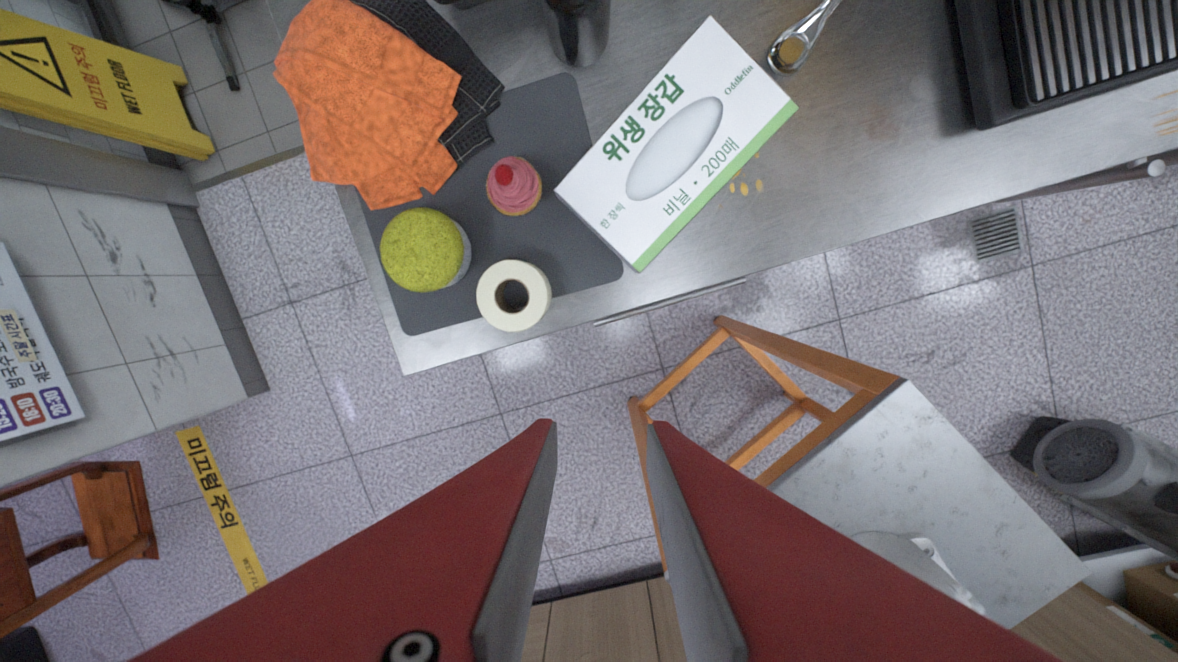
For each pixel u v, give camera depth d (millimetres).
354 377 1508
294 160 1406
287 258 1458
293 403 1538
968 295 1335
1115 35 396
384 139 449
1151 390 1343
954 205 473
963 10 424
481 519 53
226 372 1388
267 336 1506
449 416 1507
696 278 503
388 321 535
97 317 1084
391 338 538
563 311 519
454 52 461
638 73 473
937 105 459
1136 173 565
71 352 1012
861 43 455
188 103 1400
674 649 1160
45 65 1050
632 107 439
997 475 552
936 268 1329
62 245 1055
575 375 1455
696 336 1409
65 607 1741
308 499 1594
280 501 1602
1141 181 1256
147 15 1366
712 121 443
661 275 505
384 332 1476
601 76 476
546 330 524
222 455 1589
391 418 1523
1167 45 395
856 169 474
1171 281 1291
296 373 1520
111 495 1608
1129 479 1069
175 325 1270
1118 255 1290
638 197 459
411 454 1539
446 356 537
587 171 451
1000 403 1378
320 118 442
